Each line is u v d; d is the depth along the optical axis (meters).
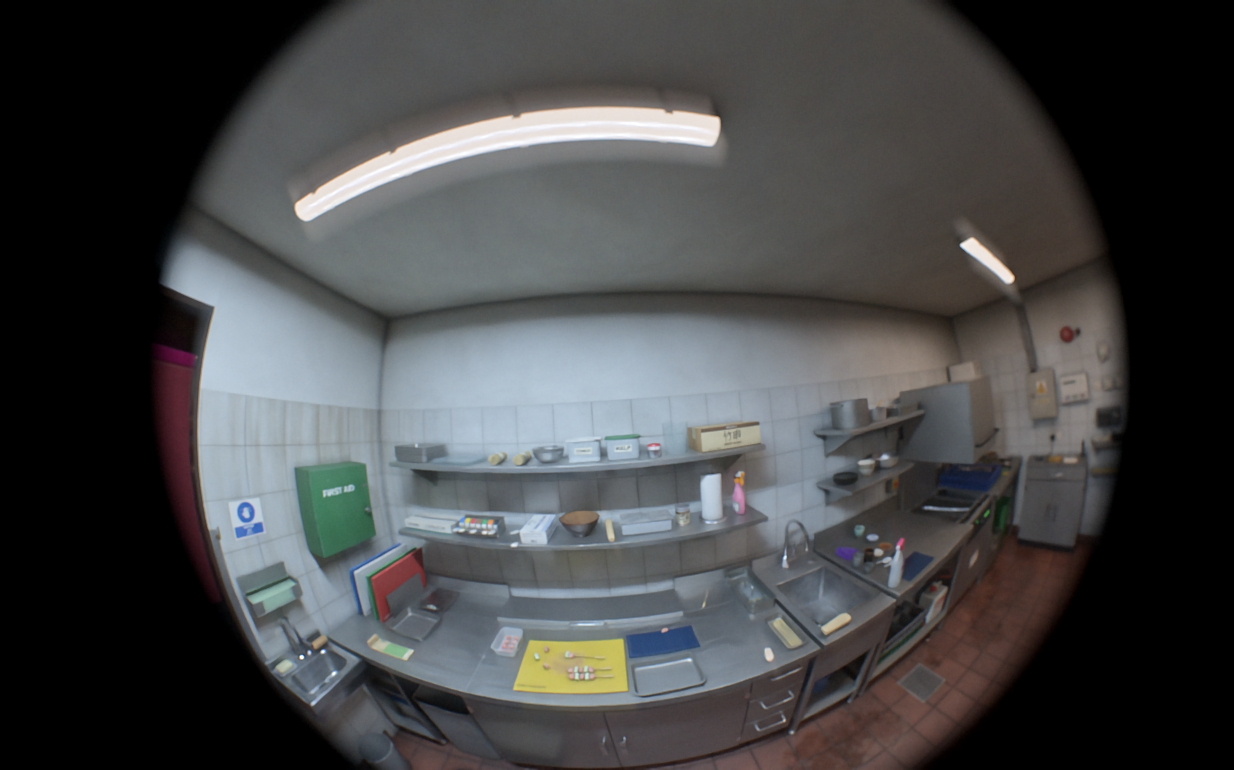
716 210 0.814
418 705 0.376
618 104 0.401
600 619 0.920
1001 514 0.856
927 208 0.584
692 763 0.405
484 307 1.349
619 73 0.338
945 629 0.564
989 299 1.245
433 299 1.181
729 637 0.751
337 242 0.553
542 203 0.718
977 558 0.725
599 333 1.388
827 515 1.337
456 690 0.394
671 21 0.222
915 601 0.849
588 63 0.307
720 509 1.130
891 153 0.424
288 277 0.511
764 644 0.663
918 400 1.301
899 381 1.578
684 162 0.606
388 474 1.115
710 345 1.439
